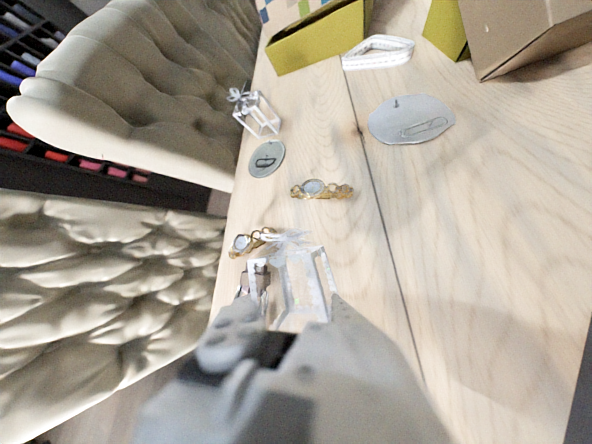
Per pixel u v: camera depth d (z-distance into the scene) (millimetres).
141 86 227
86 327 274
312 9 273
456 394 101
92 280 298
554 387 88
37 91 157
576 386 84
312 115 264
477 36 151
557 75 141
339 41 277
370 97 225
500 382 96
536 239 111
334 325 54
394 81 217
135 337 327
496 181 132
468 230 127
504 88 155
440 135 164
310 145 240
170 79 273
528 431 86
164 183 1181
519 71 155
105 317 291
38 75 170
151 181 1107
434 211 142
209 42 355
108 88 198
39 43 789
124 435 993
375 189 172
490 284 112
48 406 224
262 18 300
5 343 218
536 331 97
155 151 222
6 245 239
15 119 160
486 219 125
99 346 282
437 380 106
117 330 299
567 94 133
